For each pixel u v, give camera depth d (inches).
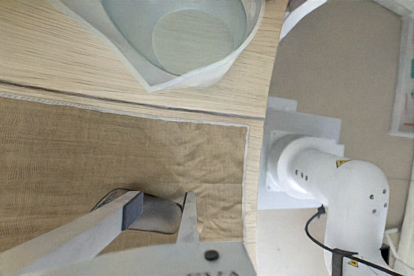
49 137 6.90
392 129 56.71
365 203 10.69
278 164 16.14
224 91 10.24
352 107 49.84
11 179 6.74
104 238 4.13
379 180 11.07
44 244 3.28
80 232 3.55
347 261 10.79
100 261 2.37
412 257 60.96
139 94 7.93
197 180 9.86
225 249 3.17
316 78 44.08
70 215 7.34
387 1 48.86
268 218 41.52
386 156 57.42
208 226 10.32
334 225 11.16
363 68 50.26
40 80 6.75
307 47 42.01
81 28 7.01
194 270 2.45
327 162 13.21
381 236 11.60
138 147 8.10
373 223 10.92
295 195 17.18
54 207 7.15
